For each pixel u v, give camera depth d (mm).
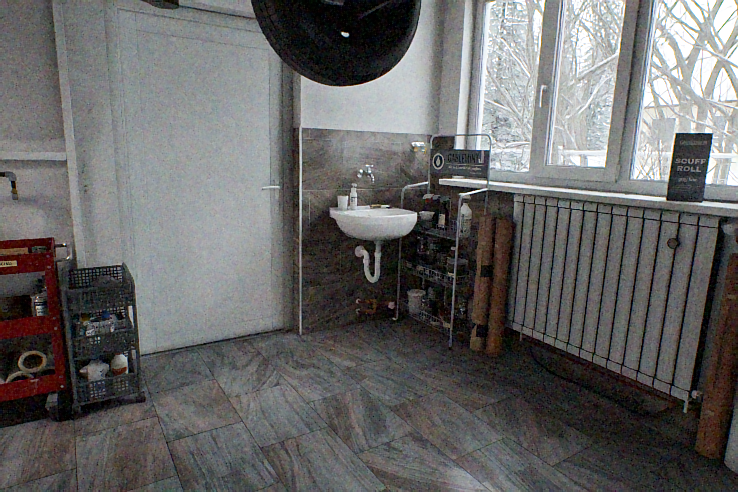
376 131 3436
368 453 2098
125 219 2774
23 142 2358
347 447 2136
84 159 2510
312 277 3371
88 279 2598
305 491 1853
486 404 2540
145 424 2263
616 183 2684
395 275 3776
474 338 3216
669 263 2263
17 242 2384
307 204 3246
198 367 2861
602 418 2438
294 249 3362
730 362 2043
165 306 3000
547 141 3039
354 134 3344
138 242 2844
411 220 3212
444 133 3698
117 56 2607
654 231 2307
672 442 2249
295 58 1570
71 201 2491
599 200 2519
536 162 3104
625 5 2543
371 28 1709
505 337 3328
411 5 1710
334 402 2512
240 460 2025
